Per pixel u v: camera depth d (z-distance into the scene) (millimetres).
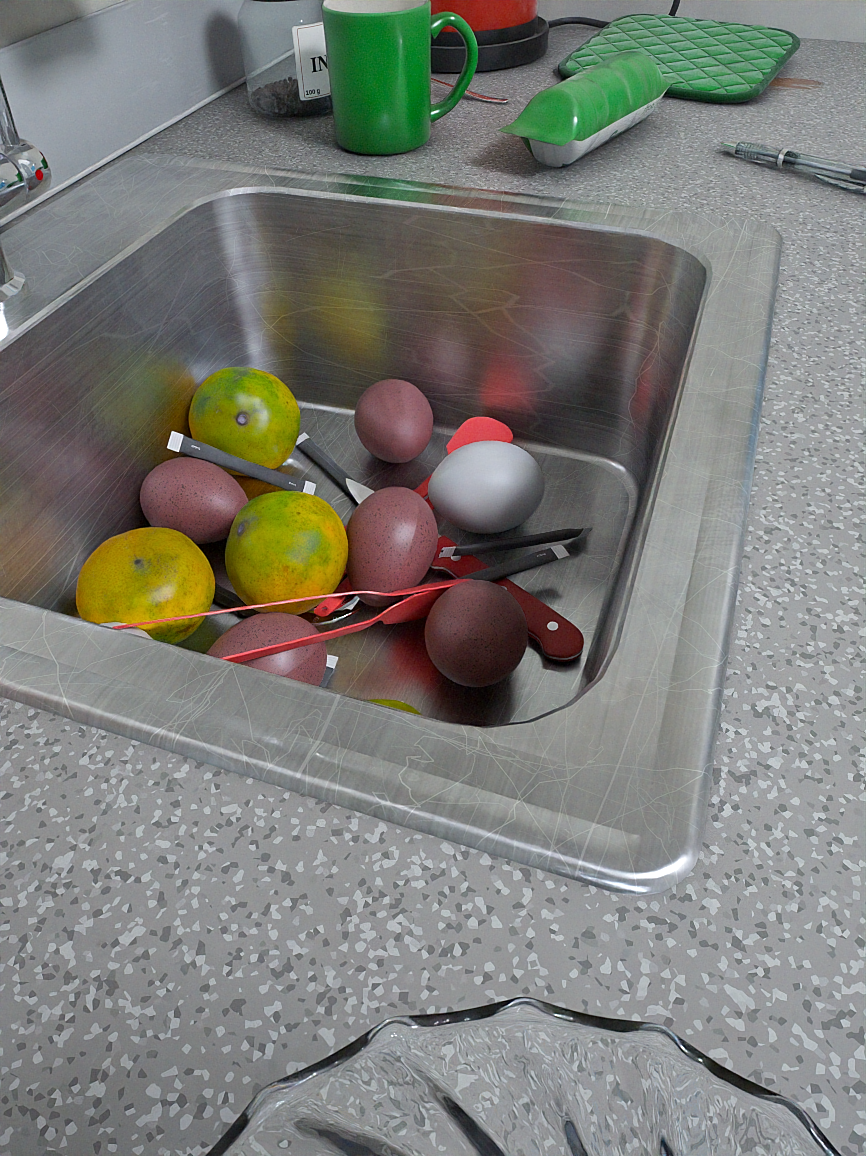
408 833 247
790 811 249
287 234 616
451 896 234
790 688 281
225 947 225
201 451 570
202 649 521
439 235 578
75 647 298
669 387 559
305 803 255
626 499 613
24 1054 207
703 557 321
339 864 241
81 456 524
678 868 235
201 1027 211
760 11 887
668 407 549
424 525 521
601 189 587
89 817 253
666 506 344
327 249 613
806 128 672
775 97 730
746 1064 202
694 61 758
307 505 502
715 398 398
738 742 267
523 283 579
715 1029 208
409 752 264
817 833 244
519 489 549
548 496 617
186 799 257
